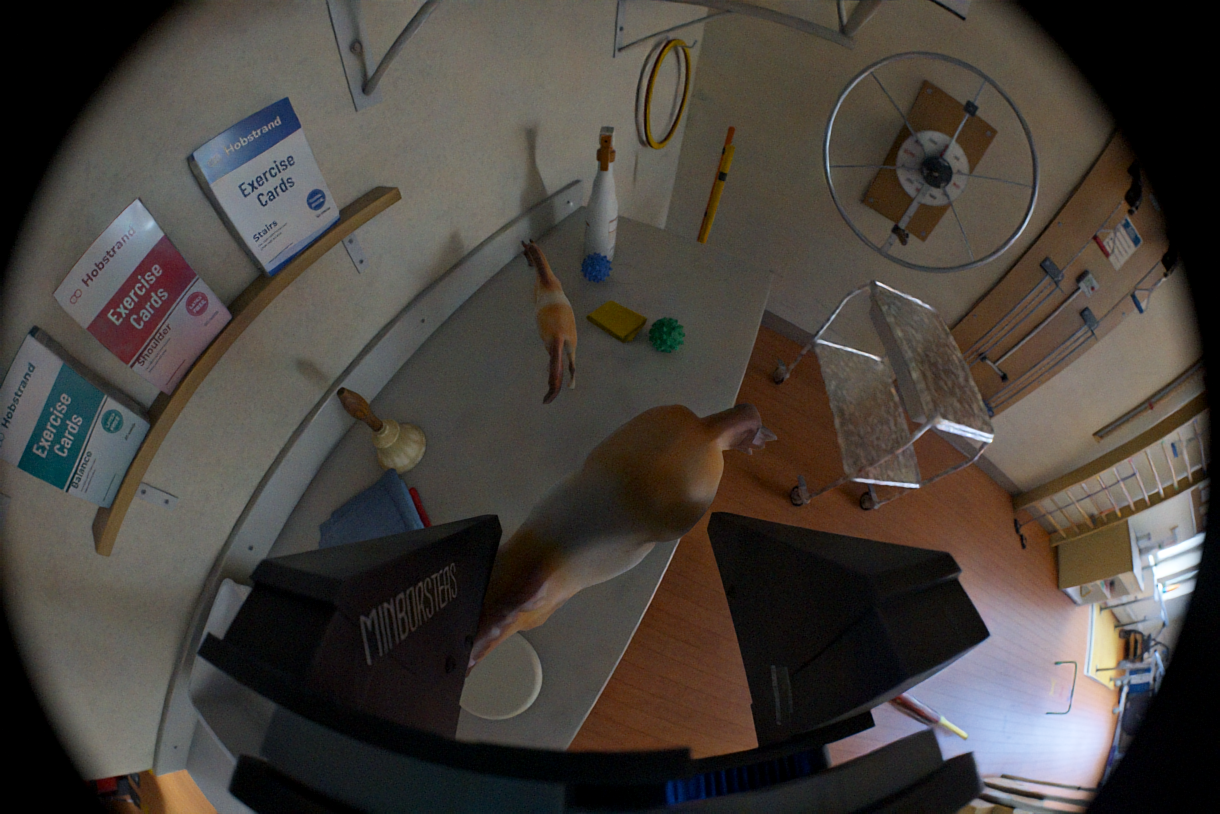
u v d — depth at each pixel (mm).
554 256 646
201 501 249
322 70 144
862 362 1227
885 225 960
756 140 983
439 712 67
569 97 480
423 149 328
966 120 390
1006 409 1090
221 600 252
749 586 91
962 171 531
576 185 678
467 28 224
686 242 698
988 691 821
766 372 1631
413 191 362
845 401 1123
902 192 792
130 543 149
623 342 543
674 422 129
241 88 91
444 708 70
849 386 1158
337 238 270
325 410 397
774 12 259
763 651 76
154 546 183
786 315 1659
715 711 968
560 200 661
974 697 829
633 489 117
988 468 1419
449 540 88
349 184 272
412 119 280
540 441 464
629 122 719
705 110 965
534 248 420
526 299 584
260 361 283
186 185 108
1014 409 1047
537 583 117
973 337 1002
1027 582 1084
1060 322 575
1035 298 608
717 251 692
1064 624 862
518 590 114
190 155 86
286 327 300
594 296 594
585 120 570
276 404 329
